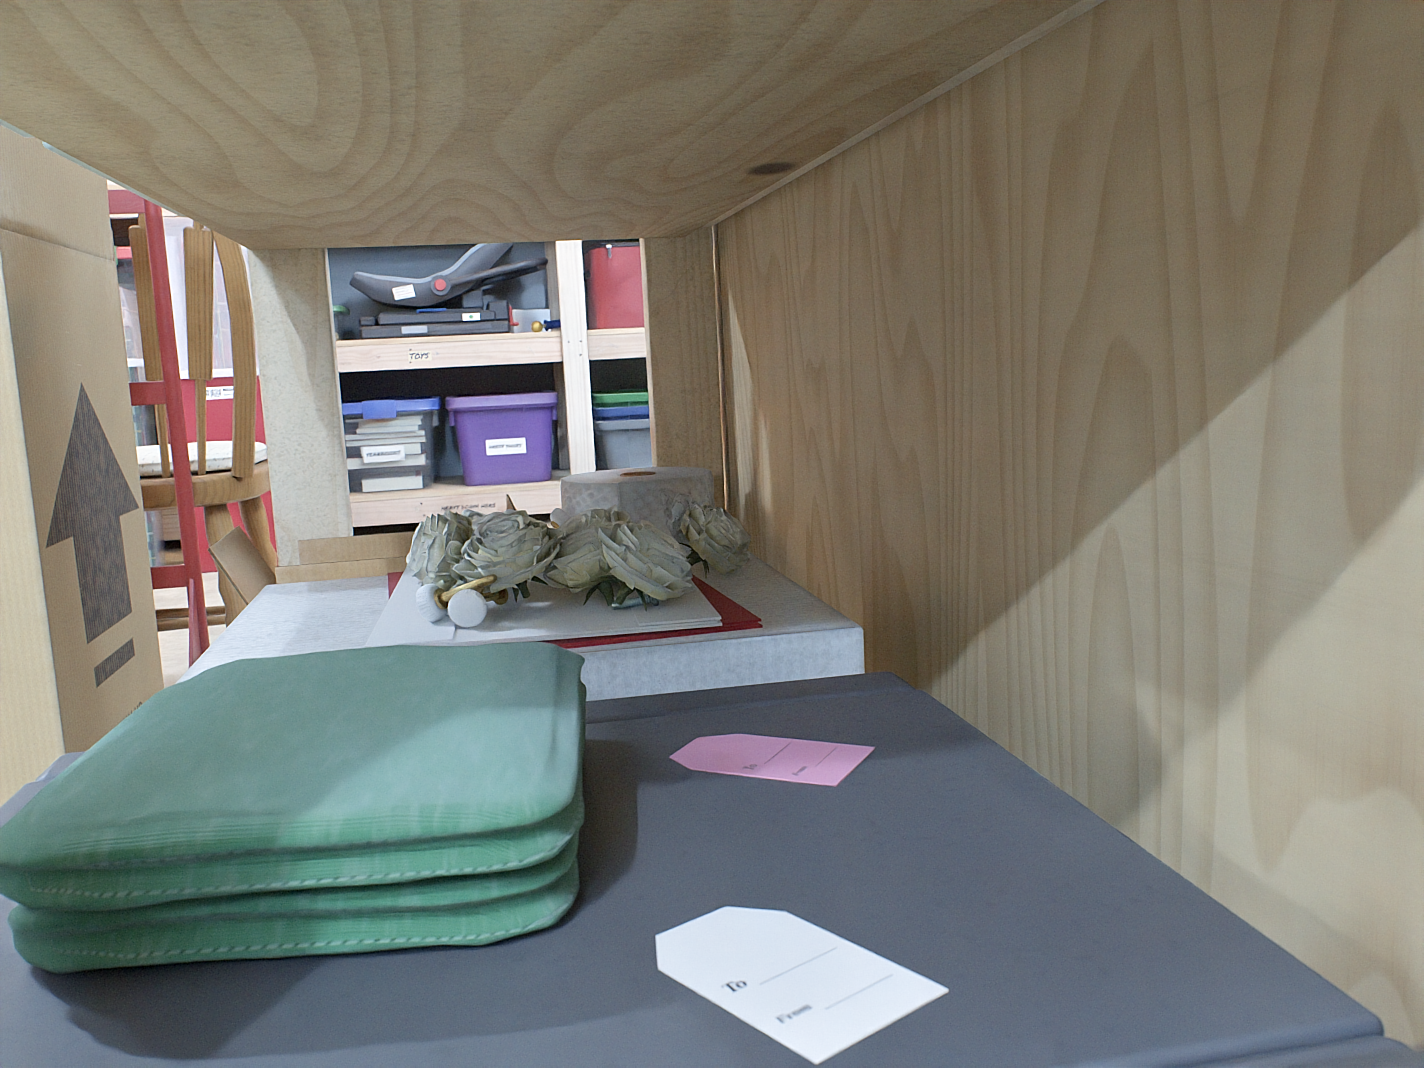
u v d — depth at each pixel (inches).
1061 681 27.96
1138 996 12.91
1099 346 25.15
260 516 94.17
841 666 29.23
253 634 31.62
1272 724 20.47
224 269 76.11
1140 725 24.67
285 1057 12.54
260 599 36.53
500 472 178.14
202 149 31.30
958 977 13.47
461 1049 12.53
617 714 24.05
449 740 16.33
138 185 36.55
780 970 13.75
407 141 31.58
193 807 14.34
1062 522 27.33
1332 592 18.77
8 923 15.99
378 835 13.89
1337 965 19.31
